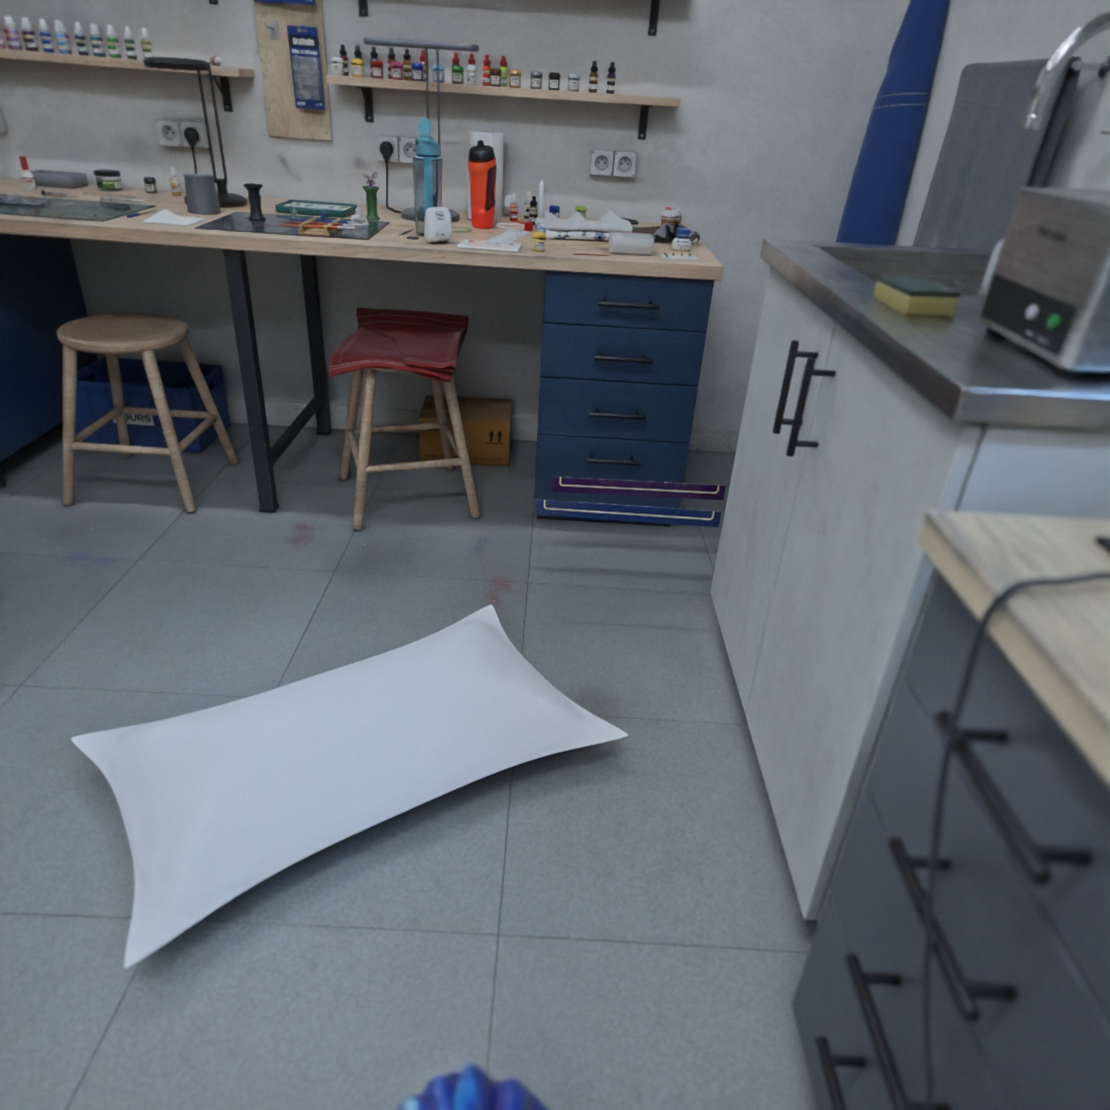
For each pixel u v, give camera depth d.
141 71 2.393
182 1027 1.077
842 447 1.120
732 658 1.673
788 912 1.275
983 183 1.708
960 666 0.683
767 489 1.483
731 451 2.932
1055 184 1.577
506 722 1.445
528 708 1.472
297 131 2.447
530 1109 0.708
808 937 1.240
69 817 1.362
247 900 1.242
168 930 1.116
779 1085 1.054
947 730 0.615
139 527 2.221
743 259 2.611
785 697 1.308
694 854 1.361
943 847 0.696
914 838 0.748
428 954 1.181
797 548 1.289
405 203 2.550
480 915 1.240
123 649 1.755
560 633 1.893
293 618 1.888
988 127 1.705
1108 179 1.420
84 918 1.205
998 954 0.610
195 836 1.185
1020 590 0.602
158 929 1.116
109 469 2.526
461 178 2.511
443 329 2.335
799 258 1.364
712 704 1.701
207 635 1.814
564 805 1.438
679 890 1.298
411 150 2.455
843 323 1.090
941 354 0.868
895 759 0.794
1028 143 1.560
